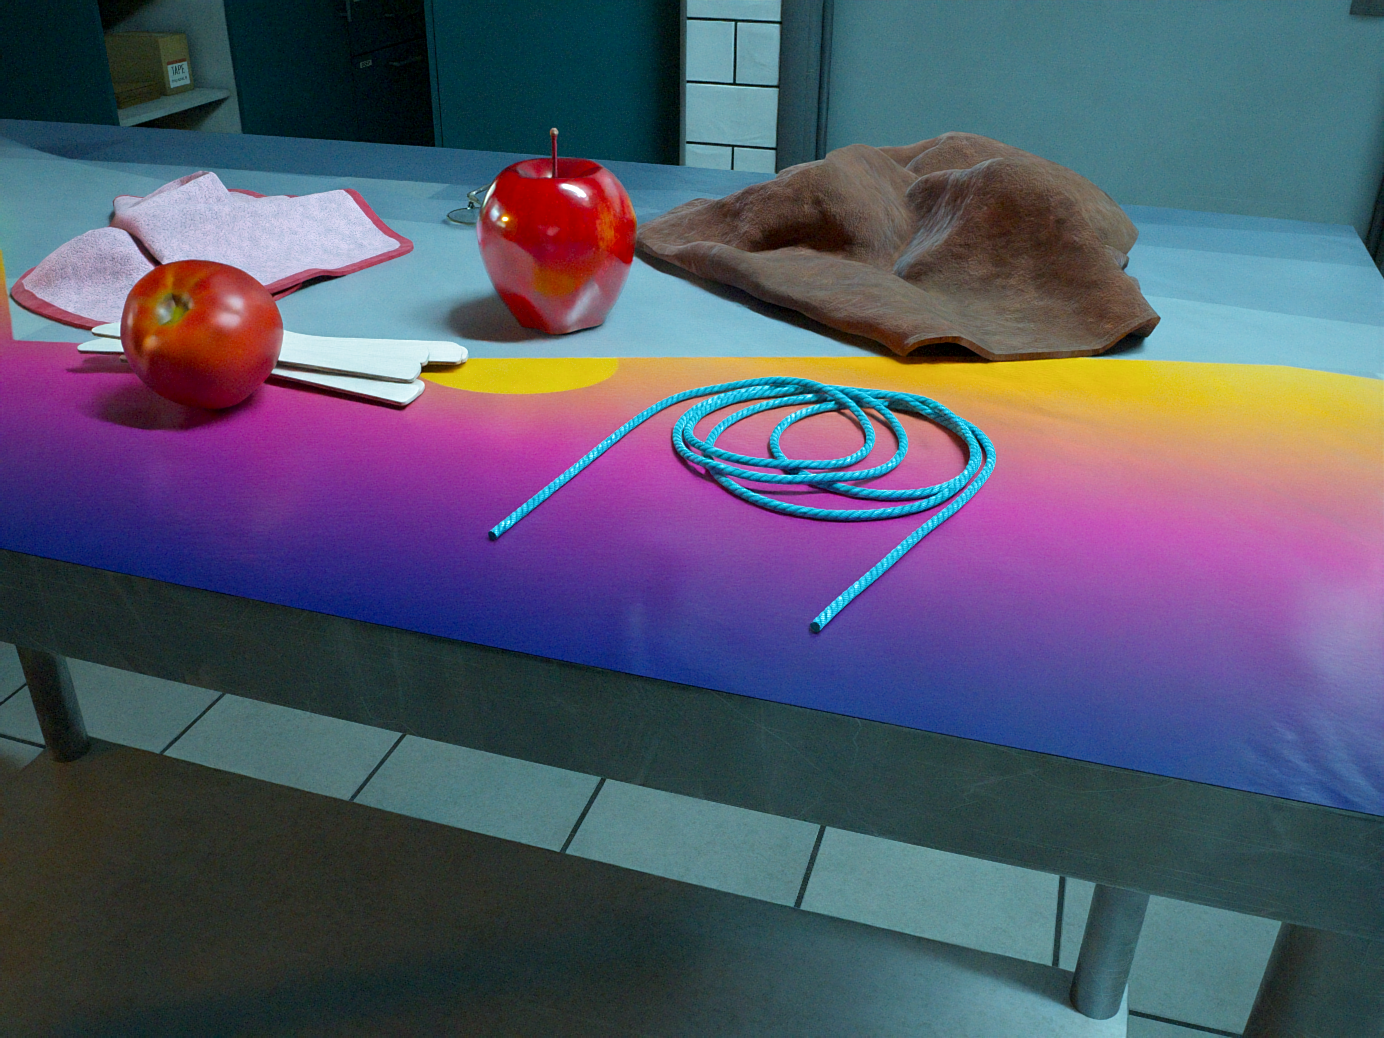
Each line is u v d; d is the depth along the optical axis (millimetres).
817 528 441
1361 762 330
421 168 908
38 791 1324
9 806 1303
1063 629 386
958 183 661
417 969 1122
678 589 405
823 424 518
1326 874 327
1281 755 333
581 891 1208
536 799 1649
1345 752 334
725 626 387
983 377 564
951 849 362
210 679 426
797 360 581
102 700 1827
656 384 554
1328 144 1946
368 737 1759
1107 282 591
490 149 2414
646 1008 1087
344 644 398
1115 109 2020
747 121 2138
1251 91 1946
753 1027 1070
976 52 2046
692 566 418
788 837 1589
